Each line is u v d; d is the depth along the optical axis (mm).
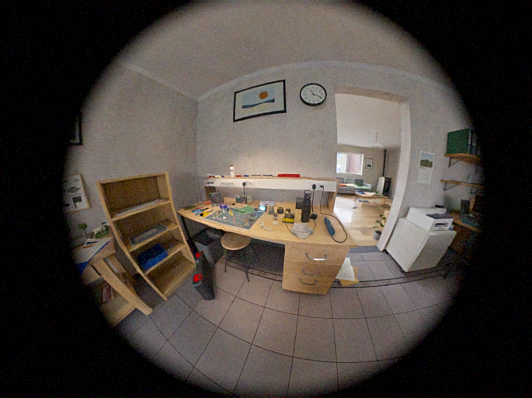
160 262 531
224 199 1349
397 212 855
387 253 929
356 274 800
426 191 646
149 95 537
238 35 377
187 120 1134
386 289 527
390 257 861
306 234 582
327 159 982
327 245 499
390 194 3632
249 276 927
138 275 530
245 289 772
